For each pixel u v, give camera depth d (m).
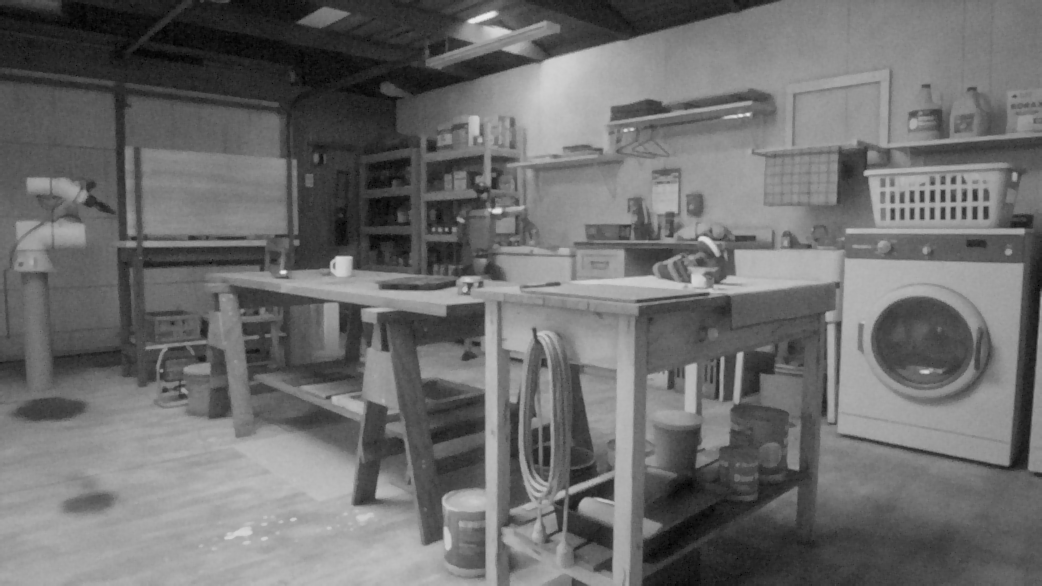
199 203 4.139
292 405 3.618
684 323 1.417
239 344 3.114
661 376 4.030
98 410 3.461
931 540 1.984
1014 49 3.077
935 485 2.433
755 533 2.057
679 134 4.473
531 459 1.515
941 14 3.295
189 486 2.423
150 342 4.199
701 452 2.155
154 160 3.941
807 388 1.951
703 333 1.461
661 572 1.646
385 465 2.678
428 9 4.530
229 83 5.748
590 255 4.360
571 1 4.249
